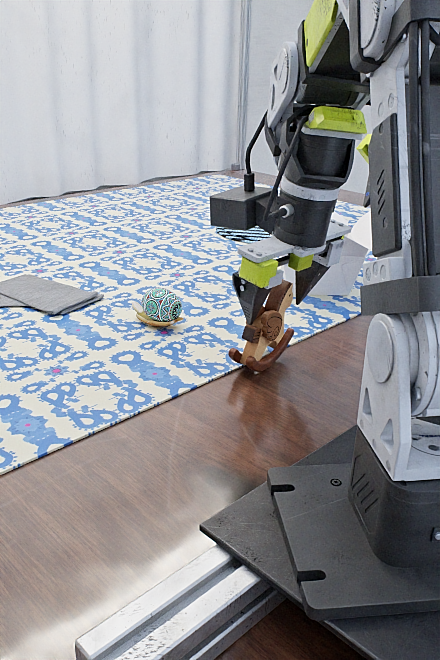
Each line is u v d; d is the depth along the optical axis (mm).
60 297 871
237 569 391
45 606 411
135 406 633
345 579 366
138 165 1620
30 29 1329
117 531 476
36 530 474
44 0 1324
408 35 342
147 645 340
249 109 1888
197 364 719
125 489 520
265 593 405
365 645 337
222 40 1692
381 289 363
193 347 759
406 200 359
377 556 383
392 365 351
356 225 989
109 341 768
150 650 338
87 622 401
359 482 411
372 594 357
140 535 472
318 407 646
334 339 797
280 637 394
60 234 1183
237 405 646
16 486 520
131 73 1518
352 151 587
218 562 396
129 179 1616
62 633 393
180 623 354
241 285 639
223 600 369
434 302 326
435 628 348
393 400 352
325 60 503
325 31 464
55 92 1414
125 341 769
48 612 407
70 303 845
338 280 914
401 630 346
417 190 323
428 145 320
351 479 424
